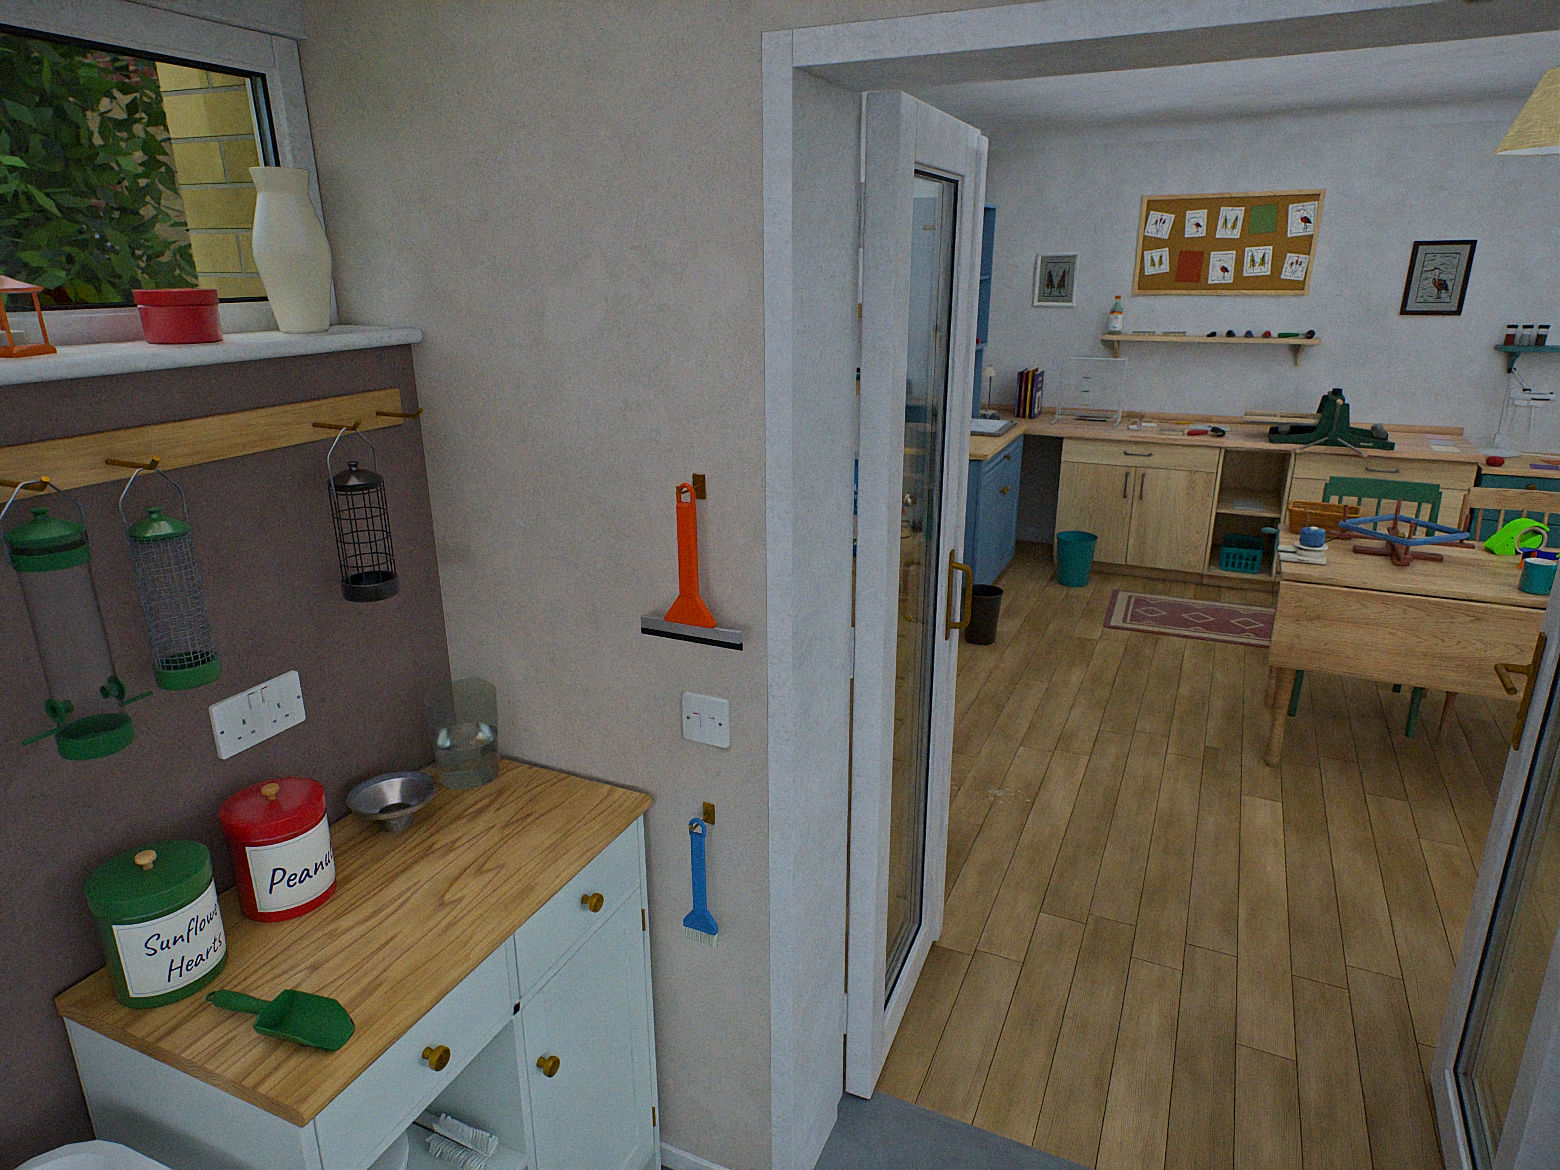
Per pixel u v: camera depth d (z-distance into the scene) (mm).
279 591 1514
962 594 4891
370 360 1615
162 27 1411
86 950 1320
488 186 1532
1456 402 5173
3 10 1240
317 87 1614
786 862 1671
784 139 1316
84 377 1225
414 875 1512
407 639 1768
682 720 1677
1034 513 6261
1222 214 5353
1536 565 3041
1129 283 5651
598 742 1773
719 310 1428
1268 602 5189
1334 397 4910
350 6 1543
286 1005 1233
